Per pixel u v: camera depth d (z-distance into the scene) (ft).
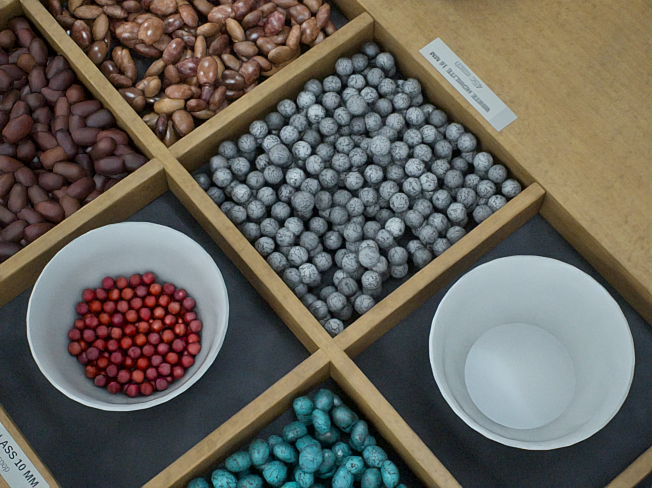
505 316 2.891
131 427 2.826
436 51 3.093
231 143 3.038
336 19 3.284
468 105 3.030
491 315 2.877
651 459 2.668
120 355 2.818
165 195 3.070
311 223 2.987
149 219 3.043
